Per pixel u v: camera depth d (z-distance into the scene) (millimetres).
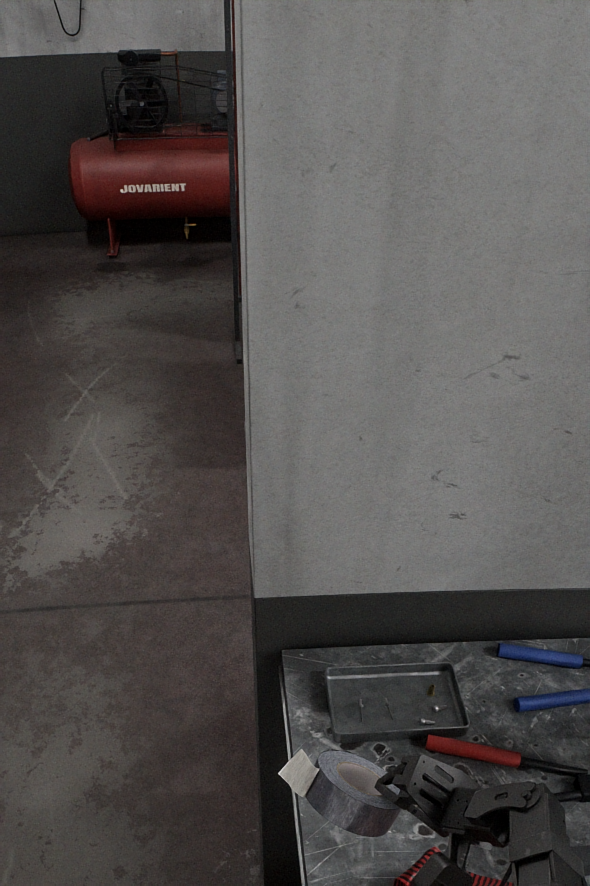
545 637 1221
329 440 886
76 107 3998
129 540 2700
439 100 598
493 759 1046
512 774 1052
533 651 1161
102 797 2067
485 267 727
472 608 1150
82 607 2492
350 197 661
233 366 3492
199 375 3431
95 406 3247
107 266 4225
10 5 3541
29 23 3622
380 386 832
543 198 673
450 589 1112
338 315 758
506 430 894
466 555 1059
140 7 3629
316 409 849
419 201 669
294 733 1078
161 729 2208
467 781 780
